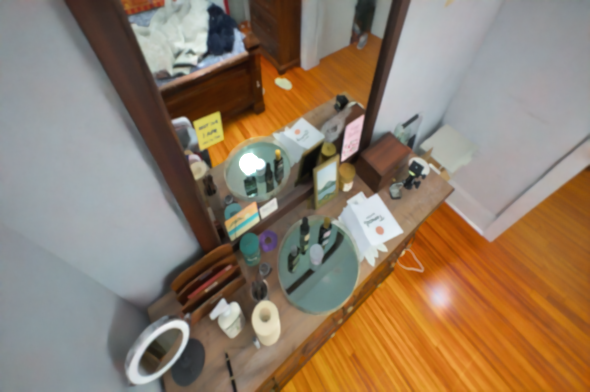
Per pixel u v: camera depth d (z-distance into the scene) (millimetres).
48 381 460
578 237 2160
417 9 1000
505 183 1876
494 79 1695
